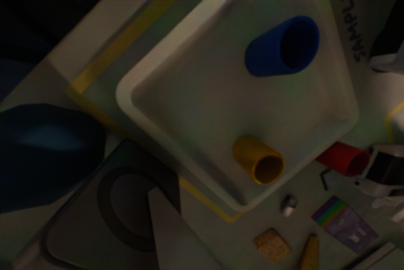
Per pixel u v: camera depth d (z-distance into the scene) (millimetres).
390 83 176
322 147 158
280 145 168
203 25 100
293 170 161
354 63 156
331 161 160
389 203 253
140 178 101
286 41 112
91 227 56
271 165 136
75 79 109
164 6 106
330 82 142
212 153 152
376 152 198
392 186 195
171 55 101
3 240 140
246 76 132
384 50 122
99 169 79
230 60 125
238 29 118
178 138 133
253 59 113
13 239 142
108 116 123
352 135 193
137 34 108
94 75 111
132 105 104
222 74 127
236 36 119
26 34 512
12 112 71
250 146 131
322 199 227
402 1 113
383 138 209
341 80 135
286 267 276
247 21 117
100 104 119
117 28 105
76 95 113
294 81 144
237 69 128
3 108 106
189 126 137
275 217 217
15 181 60
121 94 100
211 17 98
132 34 108
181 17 110
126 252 60
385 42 122
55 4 542
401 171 188
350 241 244
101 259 51
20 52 305
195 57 118
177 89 123
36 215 139
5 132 63
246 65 126
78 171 83
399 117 201
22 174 61
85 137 88
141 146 138
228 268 237
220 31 116
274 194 200
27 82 104
